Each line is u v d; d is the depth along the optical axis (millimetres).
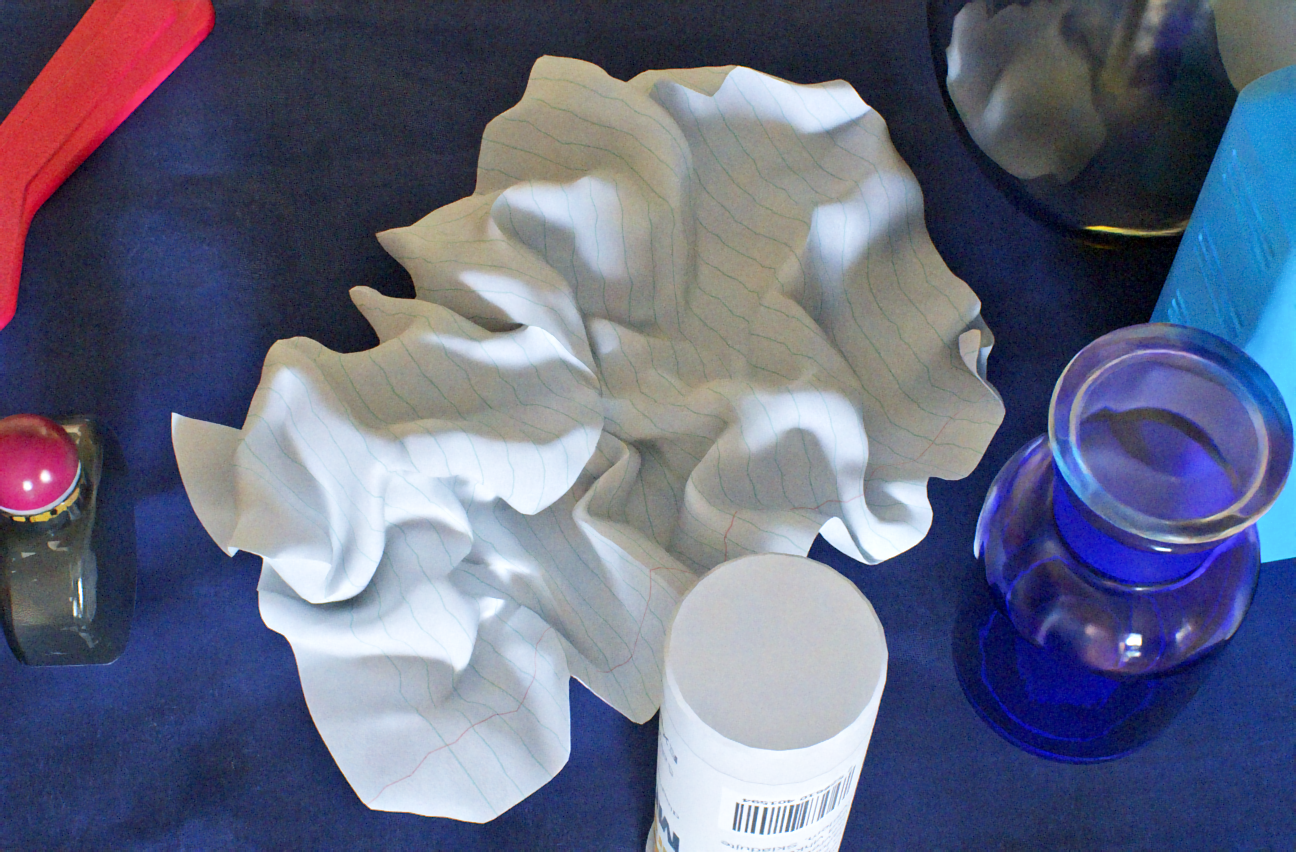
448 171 568
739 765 374
